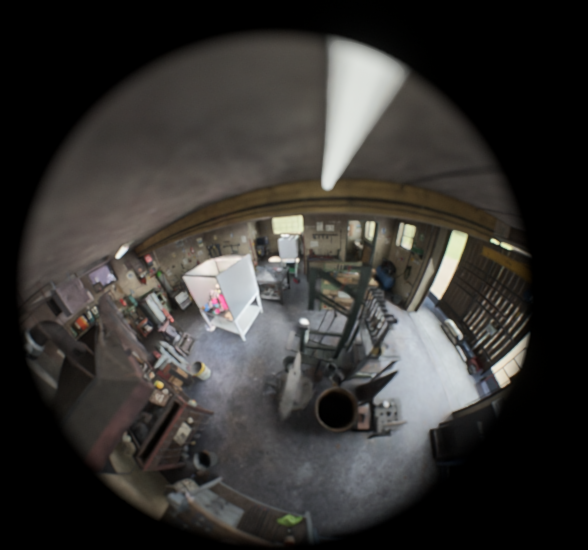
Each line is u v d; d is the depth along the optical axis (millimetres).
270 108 141
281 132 247
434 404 643
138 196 351
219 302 2321
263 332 2769
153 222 968
